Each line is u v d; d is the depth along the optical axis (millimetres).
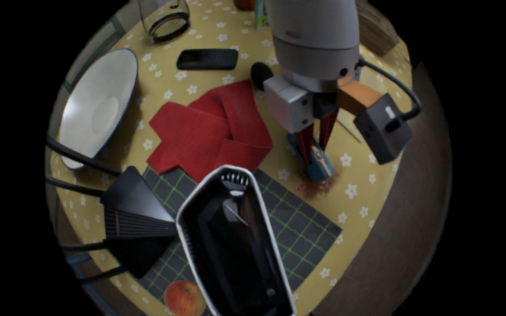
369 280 980
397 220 1046
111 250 270
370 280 980
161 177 330
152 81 362
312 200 327
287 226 320
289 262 309
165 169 318
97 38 620
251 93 351
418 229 1027
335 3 72
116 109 343
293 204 325
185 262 308
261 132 338
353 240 315
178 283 264
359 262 1007
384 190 330
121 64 306
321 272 307
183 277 303
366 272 993
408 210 1056
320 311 953
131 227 286
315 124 348
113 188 296
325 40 103
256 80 337
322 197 328
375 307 926
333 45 105
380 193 329
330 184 331
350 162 338
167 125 335
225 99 318
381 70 118
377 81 367
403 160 1114
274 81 166
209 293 148
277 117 191
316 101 160
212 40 380
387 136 115
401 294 919
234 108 322
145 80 363
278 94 158
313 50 114
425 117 1190
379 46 345
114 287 947
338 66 121
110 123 338
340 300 963
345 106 147
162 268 304
